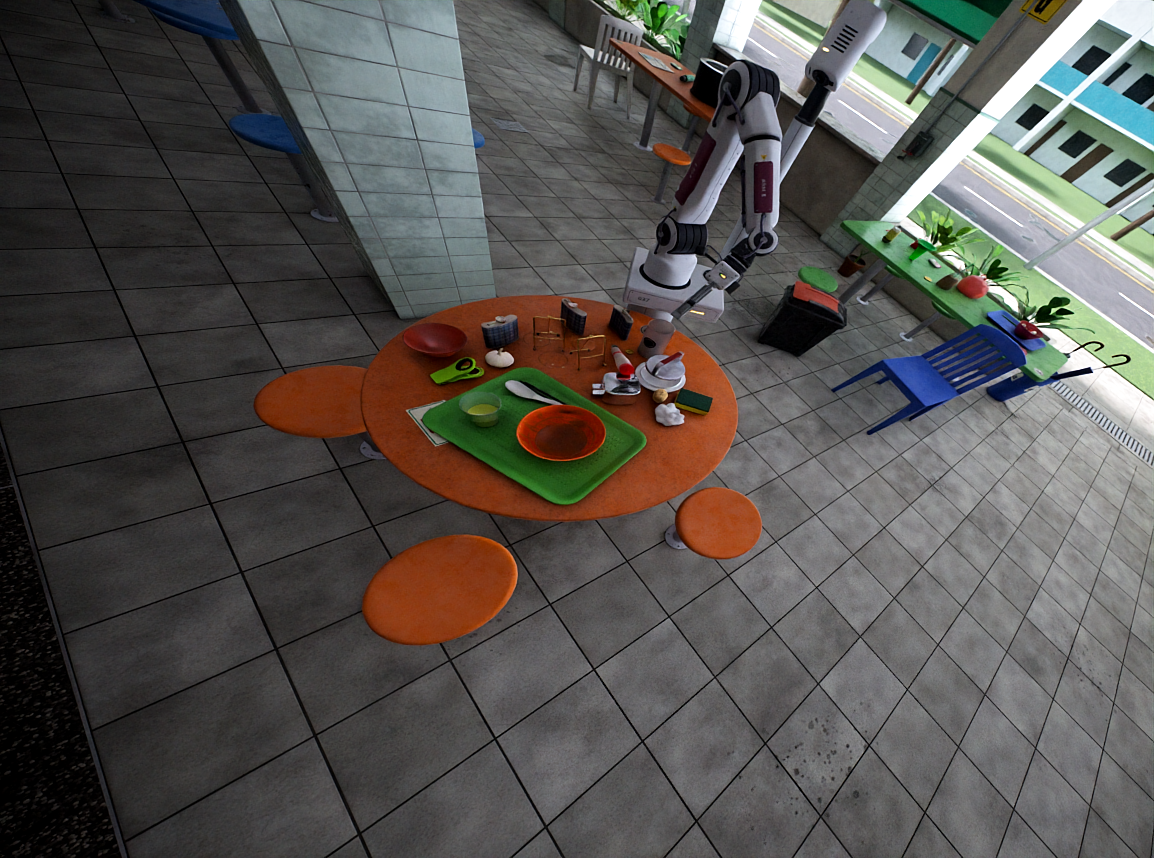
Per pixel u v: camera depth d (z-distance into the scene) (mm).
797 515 1866
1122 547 2672
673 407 1025
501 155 2810
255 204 1816
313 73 930
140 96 1952
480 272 1700
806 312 2222
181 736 892
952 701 1593
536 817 1010
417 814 945
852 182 3608
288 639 1040
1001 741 1567
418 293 1645
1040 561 2289
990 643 1825
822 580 1708
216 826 841
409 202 1298
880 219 3504
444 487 753
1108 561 2523
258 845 845
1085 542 2556
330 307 1644
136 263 1470
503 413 881
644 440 952
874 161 3333
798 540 1785
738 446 1989
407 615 838
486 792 1005
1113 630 2166
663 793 1122
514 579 947
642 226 2922
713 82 2819
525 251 2291
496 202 2467
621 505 858
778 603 1576
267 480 1224
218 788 869
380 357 862
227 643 998
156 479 1134
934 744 1468
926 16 2766
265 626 1039
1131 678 2006
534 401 927
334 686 1019
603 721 1169
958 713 1572
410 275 1549
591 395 1002
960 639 1780
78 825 787
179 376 1305
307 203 1927
